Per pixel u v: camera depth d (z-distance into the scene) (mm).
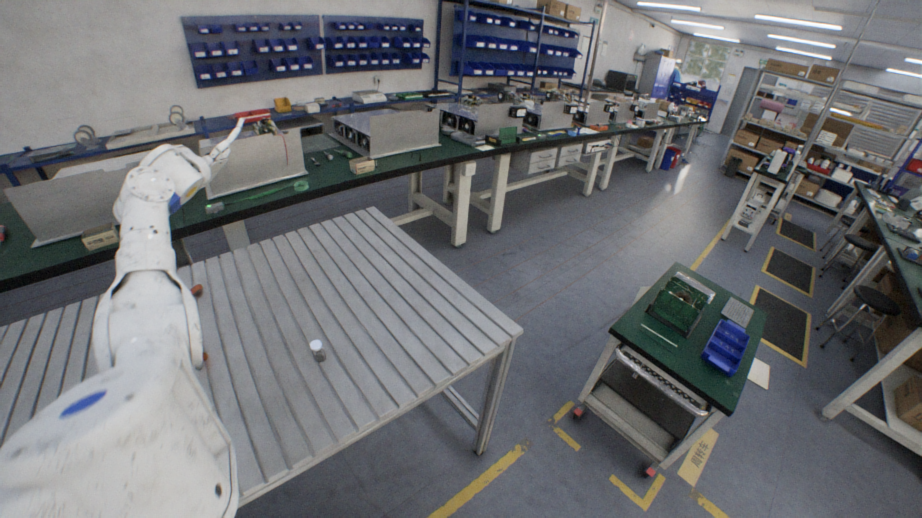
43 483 131
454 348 814
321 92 3659
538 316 2054
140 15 2205
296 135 1447
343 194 3190
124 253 399
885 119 5999
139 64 2365
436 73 4453
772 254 2987
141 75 2413
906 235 1809
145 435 172
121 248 402
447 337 840
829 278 2717
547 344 1872
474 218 2982
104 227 989
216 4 2534
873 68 5794
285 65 3052
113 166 1263
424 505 1131
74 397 183
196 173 555
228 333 761
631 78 6987
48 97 2029
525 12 4668
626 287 2353
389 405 668
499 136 2106
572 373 1713
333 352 777
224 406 604
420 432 1387
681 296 1219
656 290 1365
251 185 1409
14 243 917
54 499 131
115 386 190
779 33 5308
